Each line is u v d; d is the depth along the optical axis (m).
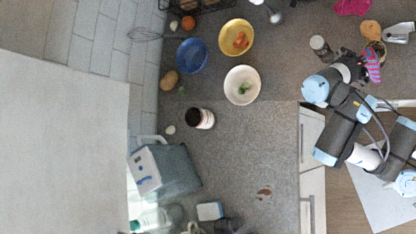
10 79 0.332
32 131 0.381
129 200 0.991
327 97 0.757
